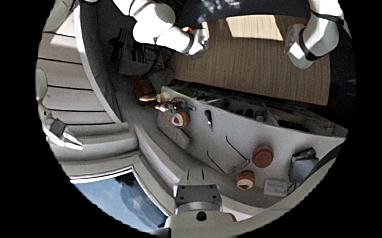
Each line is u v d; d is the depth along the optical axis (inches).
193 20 67.65
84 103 8.35
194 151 14.09
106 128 11.86
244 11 42.62
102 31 40.29
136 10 8.07
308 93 7.68
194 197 2.42
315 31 3.02
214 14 55.77
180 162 12.63
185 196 2.47
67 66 5.04
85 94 8.60
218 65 18.81
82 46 6.94
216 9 54.96
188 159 13.79
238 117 10.64
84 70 8.18
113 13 42.12
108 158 8.85
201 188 3.25
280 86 11.29
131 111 25.84
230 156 10.20
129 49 56.10
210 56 20.13
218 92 36.64
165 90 20.27
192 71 22.87
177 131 15.10
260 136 8.44
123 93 38.92
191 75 22.95
